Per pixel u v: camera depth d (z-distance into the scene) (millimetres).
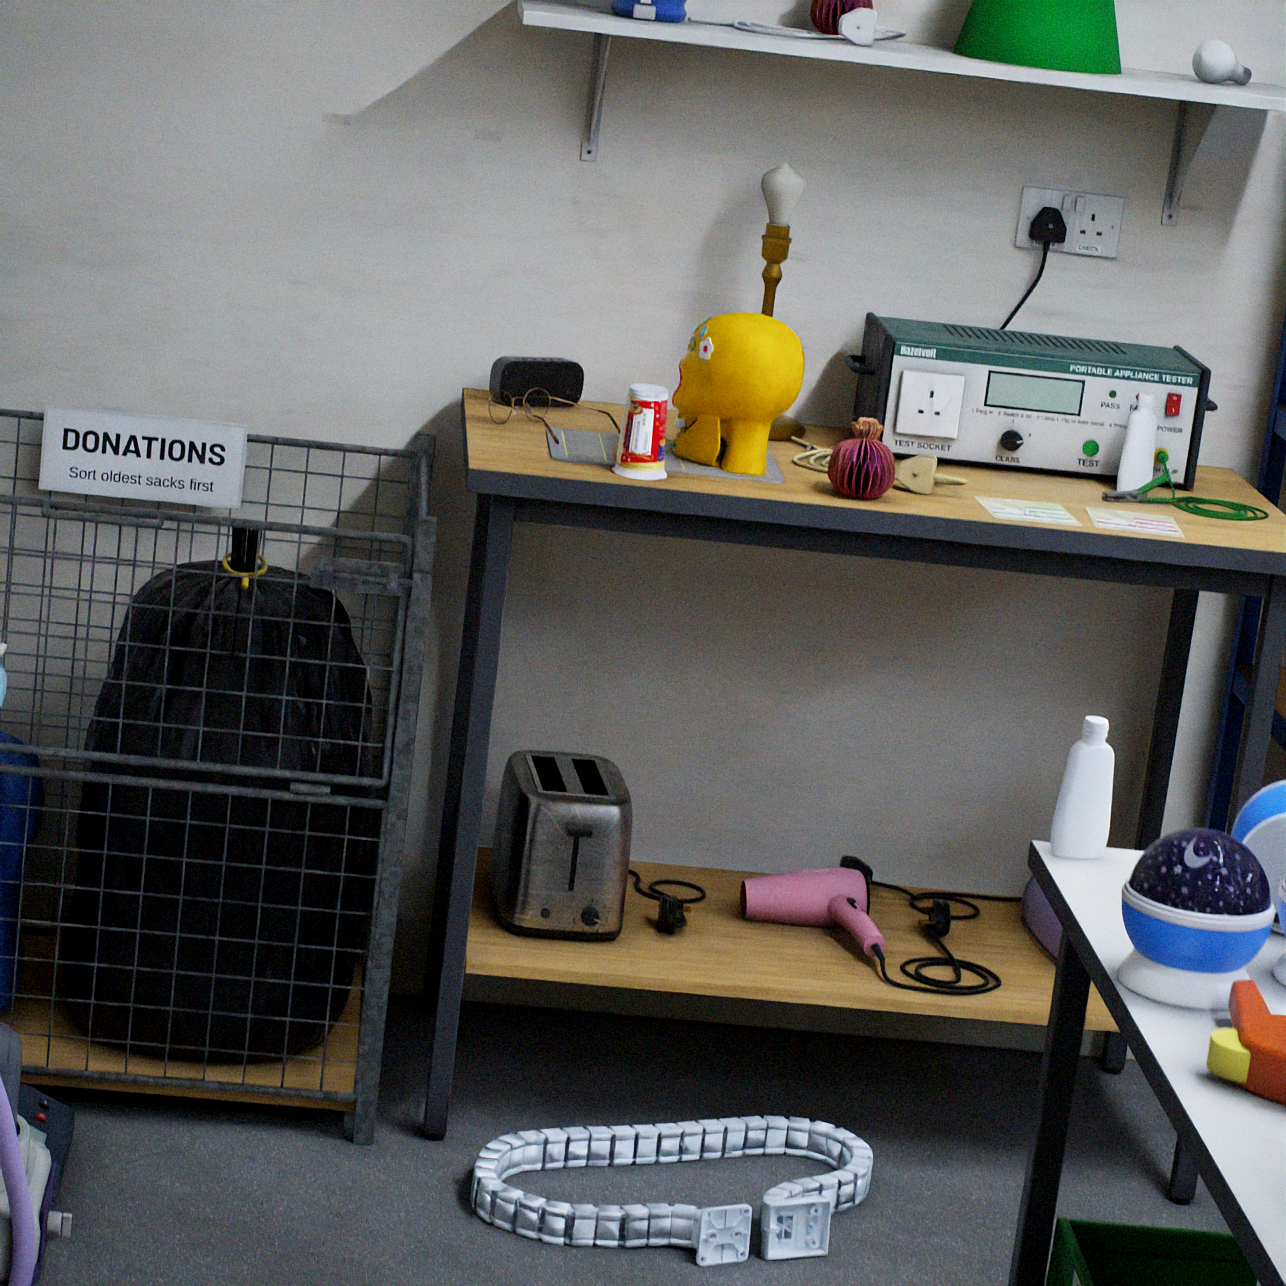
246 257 4856
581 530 4980
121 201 4826
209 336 4879
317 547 4961
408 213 4856
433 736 5038
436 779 5054
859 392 4875
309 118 4816
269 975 4580
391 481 4908
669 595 5011
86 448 4859
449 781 4967
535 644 5015
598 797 4648
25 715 4991
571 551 4986
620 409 4875
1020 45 4633
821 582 5021
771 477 4500
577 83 4829
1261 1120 2707
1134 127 4894
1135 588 5054
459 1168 4506
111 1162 4392
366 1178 4438
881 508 4400
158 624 4521
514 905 4644
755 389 4439
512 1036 5000
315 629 4541
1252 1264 2480
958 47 4709
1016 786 5114
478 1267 4215
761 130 4861
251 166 4827
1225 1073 2765
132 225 4835
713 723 5061
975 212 4908
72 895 4781
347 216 4852
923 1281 4331
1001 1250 4454
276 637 4507
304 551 4961
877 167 4884
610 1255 4295
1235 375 4989
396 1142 4566
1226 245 4943
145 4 4765
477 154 4843
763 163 4872
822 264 4911
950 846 5129
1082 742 3326
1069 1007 3363
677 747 5066
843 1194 4506
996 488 4628
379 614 4990
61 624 4927
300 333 4886
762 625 5031
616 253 4889
